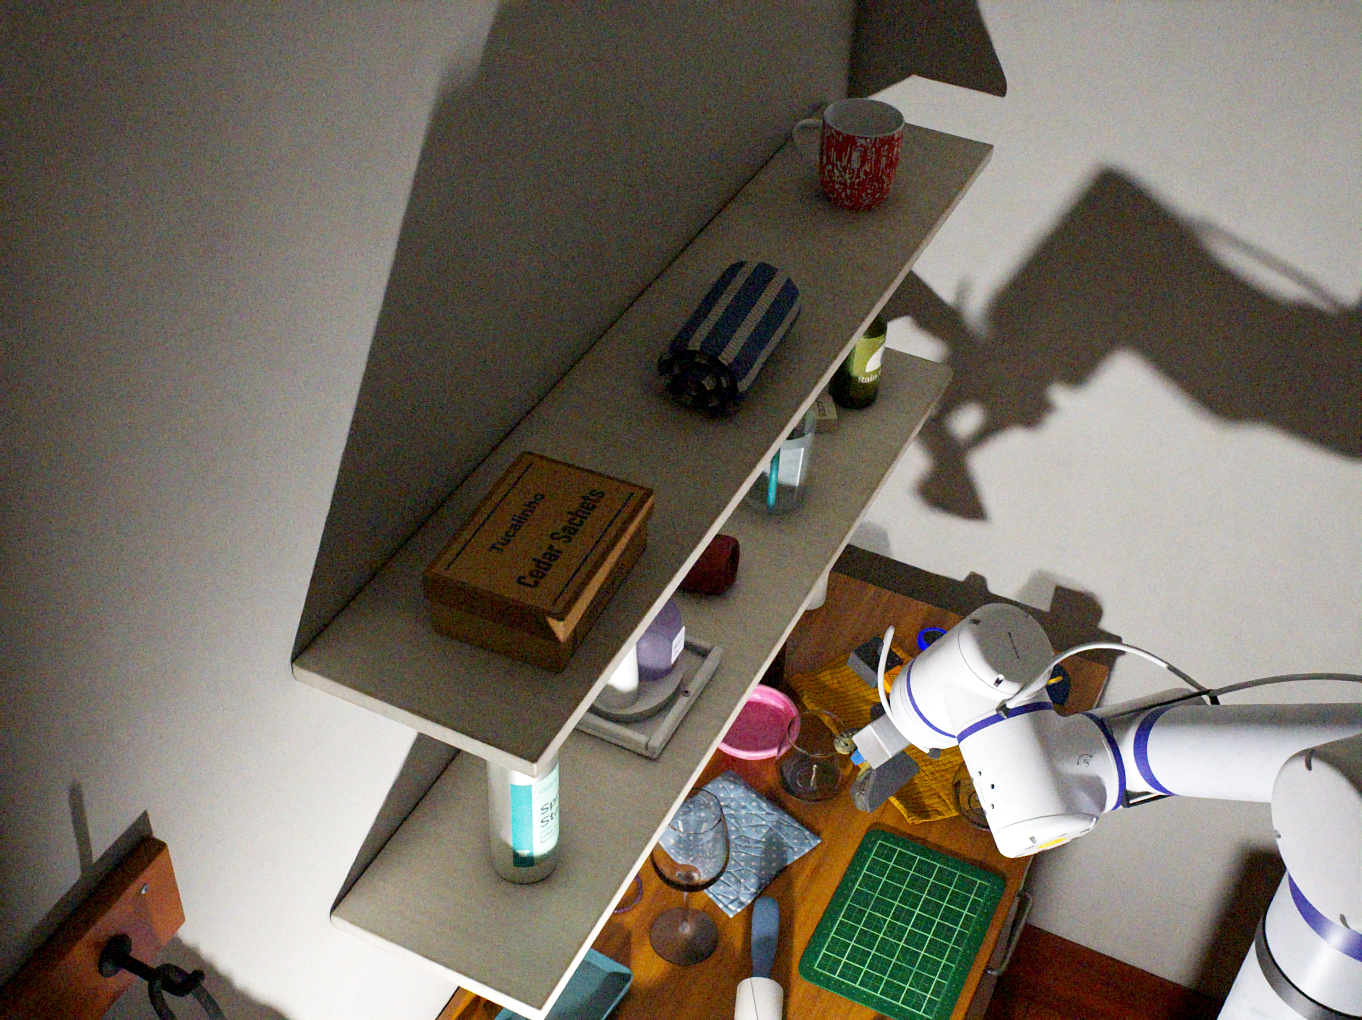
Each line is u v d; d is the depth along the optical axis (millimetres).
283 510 1191
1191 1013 2745
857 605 2385
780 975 1918
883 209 1807
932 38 1984
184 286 1009
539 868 1488
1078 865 2687
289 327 1125
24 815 1032
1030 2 1907
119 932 1134
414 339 1284
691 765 1612
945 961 1938
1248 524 2179
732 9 1649
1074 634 2415
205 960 1296
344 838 1450
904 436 2015
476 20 1218
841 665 2290
